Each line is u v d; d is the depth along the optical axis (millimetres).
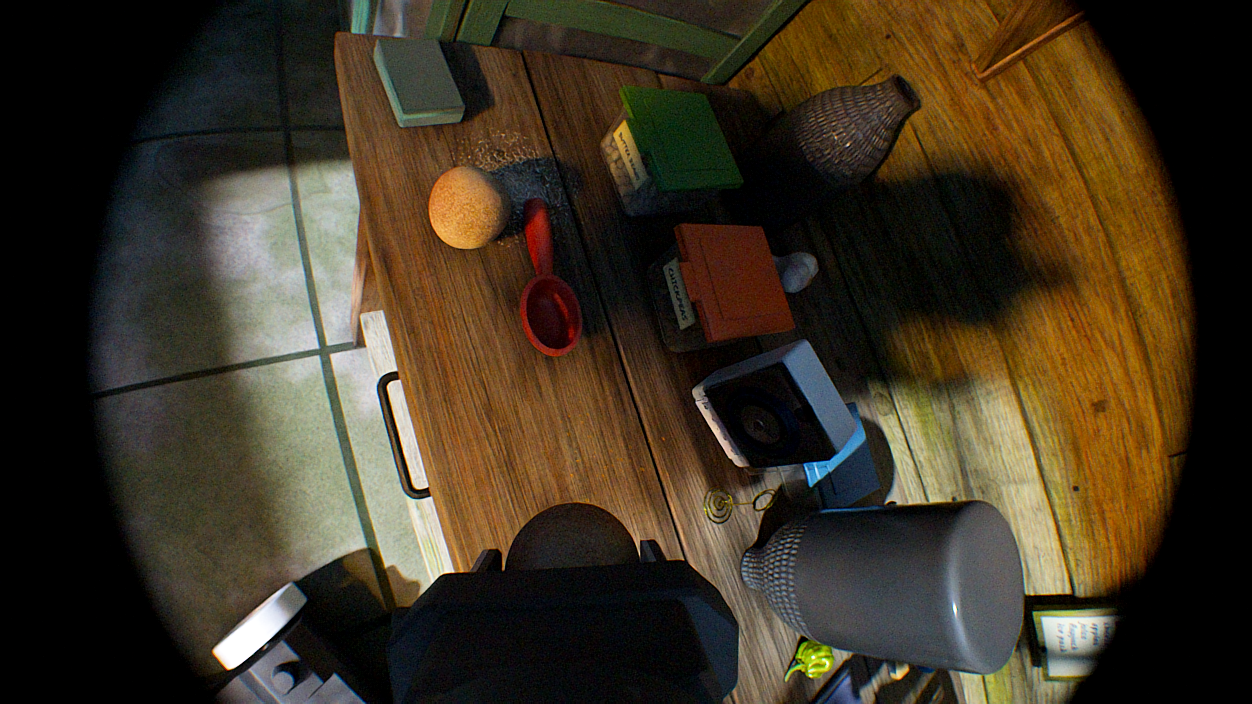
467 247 419
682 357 545
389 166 426
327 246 1163
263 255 1075
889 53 624
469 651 128
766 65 784
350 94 423
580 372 471
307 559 959
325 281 1139
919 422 696
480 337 428
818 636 382
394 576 1040
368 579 1011
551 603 153
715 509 509
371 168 417
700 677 119
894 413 734
